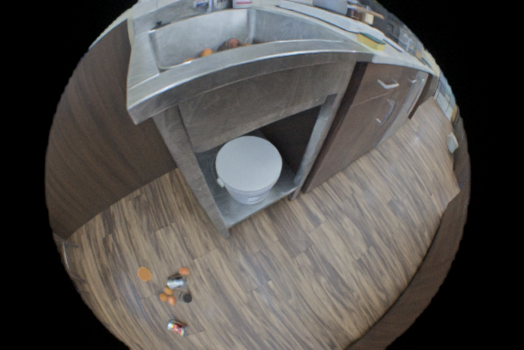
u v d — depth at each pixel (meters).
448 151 1.474
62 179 0.541
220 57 0.208
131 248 0.890
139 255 0.877
